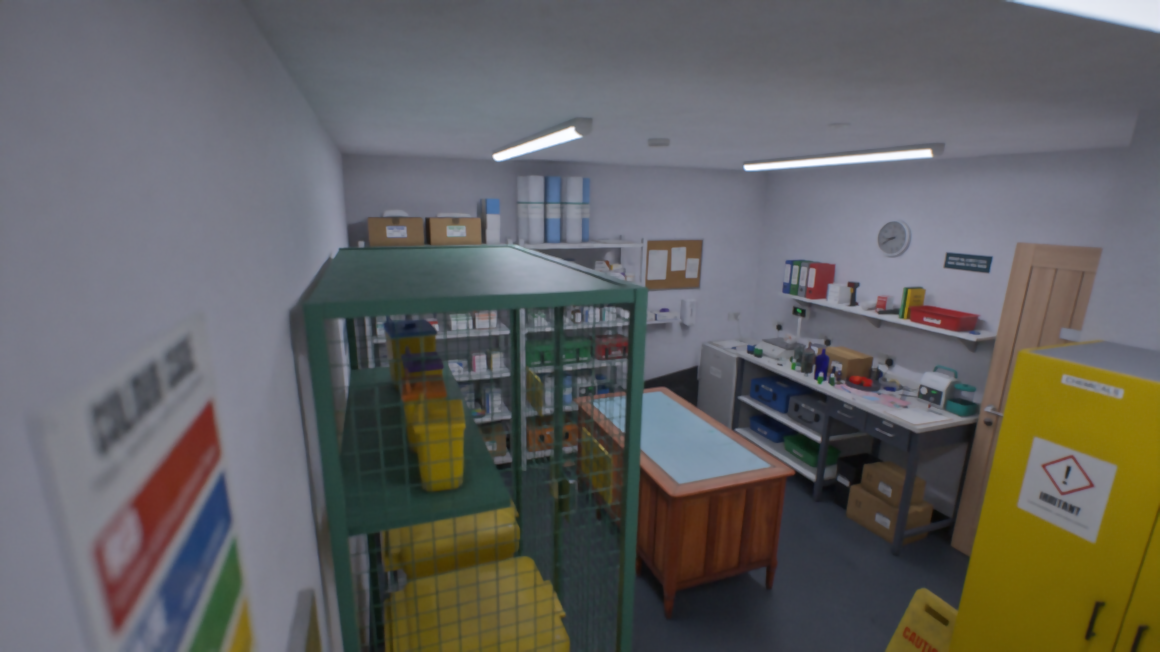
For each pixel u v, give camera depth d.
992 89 1.416
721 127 2.194
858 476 3.854
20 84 0.285
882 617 2.925
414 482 1.414
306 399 1.208
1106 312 1.813
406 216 3.774
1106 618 1.507
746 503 2.874
